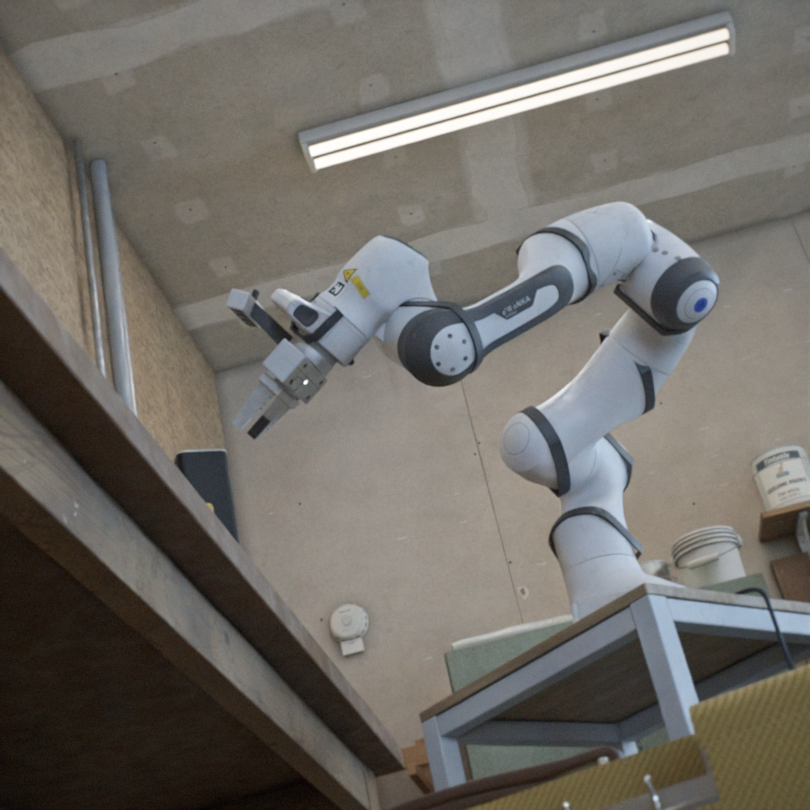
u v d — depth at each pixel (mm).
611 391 2047
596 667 1916
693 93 4040
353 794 2112
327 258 4385
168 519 1368
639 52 3779
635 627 1703
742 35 3864
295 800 2300
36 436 1139
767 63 3990
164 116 3686
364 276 1772
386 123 3824
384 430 4612
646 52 3761
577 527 2021
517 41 3706
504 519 4386
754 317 4552
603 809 641
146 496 1317
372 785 2291
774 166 4434
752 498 4266
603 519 2022
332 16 3495
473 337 1748
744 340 4520
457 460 4512
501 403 4578
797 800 547
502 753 3577
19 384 1108
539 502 4390
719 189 4485
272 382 1745
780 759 556
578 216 1895
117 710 1820
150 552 1377
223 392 4798
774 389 4420
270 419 1829
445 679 4181
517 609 4241
